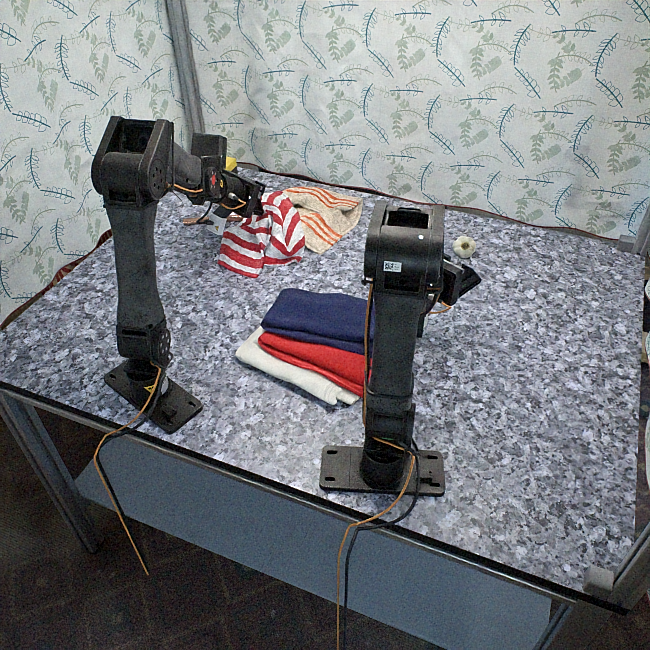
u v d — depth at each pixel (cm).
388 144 141.9
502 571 85.4
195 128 155.9
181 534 137.3
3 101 105.5
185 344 112.8
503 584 128.1
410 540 89.0
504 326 115.4
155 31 136.5
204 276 127.8
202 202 116.6
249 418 99.8
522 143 129.7
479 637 120.4
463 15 118.2
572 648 90.8
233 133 158.1
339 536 136.5
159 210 147.0
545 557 81.8
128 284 91.1
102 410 101.4
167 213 146.0
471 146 135.3
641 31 109.4
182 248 135.3
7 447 183.8
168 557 157.6
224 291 124.1
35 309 120.6
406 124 136.5
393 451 85.6
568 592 79.5
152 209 88.6
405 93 132.1
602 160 126.6
